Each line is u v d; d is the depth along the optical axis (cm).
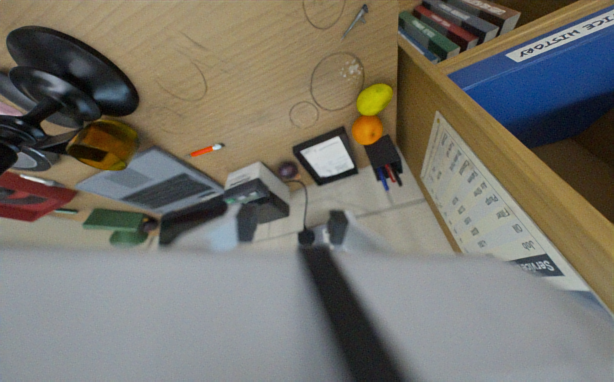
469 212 27.0
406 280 5.7
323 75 31.9
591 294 13.6
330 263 5.6
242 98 33.8
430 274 6.0
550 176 15.2
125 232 66.0
